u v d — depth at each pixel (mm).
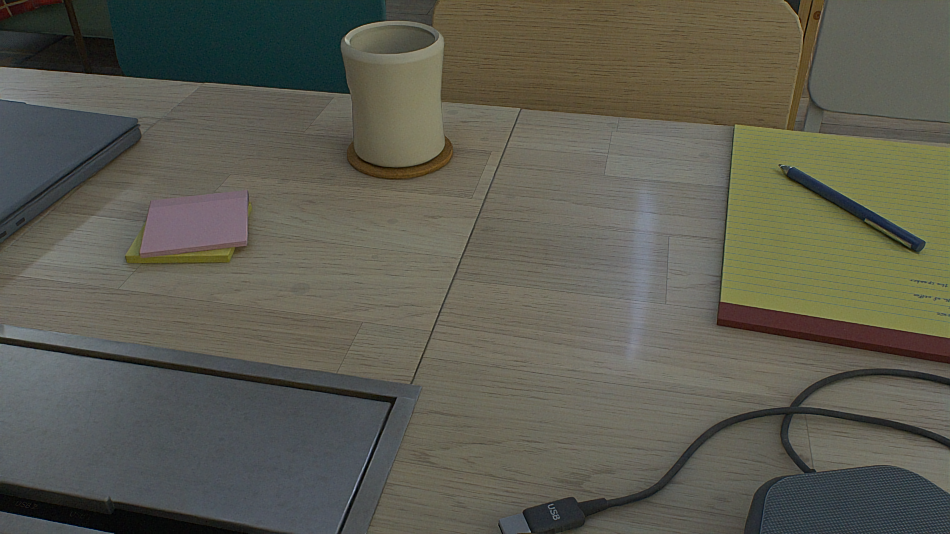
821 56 1073
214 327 548
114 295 578
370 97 674
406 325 547
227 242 609
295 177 711
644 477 441
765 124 958
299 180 706
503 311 557
